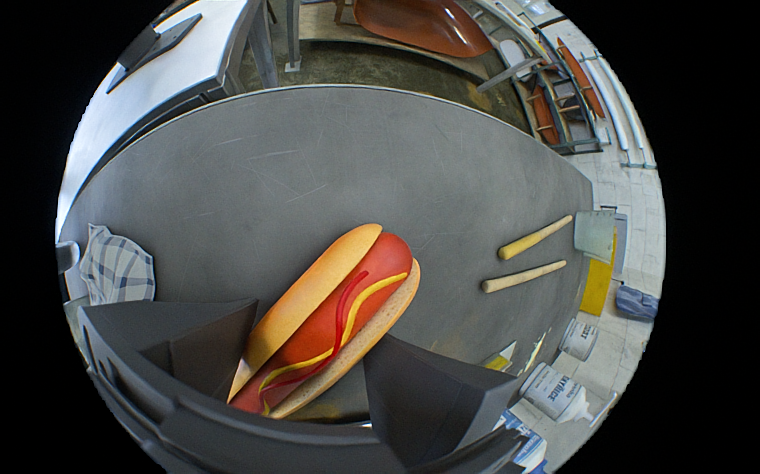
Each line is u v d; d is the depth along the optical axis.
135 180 0.056
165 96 0.060
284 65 0.758
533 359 0.207
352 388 0.109
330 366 0.074
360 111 0.088
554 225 0.140
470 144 0.107
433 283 0.111
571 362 0.272
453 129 0.102
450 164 0.104
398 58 0.910
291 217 0.087
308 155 0.085
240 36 0.086
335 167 0.089
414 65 0.943
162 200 0.066
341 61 0.835
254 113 0.074
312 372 0.066
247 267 0.084
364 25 0.580
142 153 0.054
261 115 0.076
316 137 0.085
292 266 0.090
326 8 0.568
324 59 0.808
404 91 0.092
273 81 0.351
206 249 0.077
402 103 0.092
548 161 0.141
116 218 0.051
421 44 0.724
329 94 0.082
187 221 0.073
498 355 0.142
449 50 0.749
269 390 0.061
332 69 0.834
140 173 0.057
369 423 0.100
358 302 0.066
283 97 0.077
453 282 0.115
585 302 0.457
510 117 1.219
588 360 0.208
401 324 0.109
